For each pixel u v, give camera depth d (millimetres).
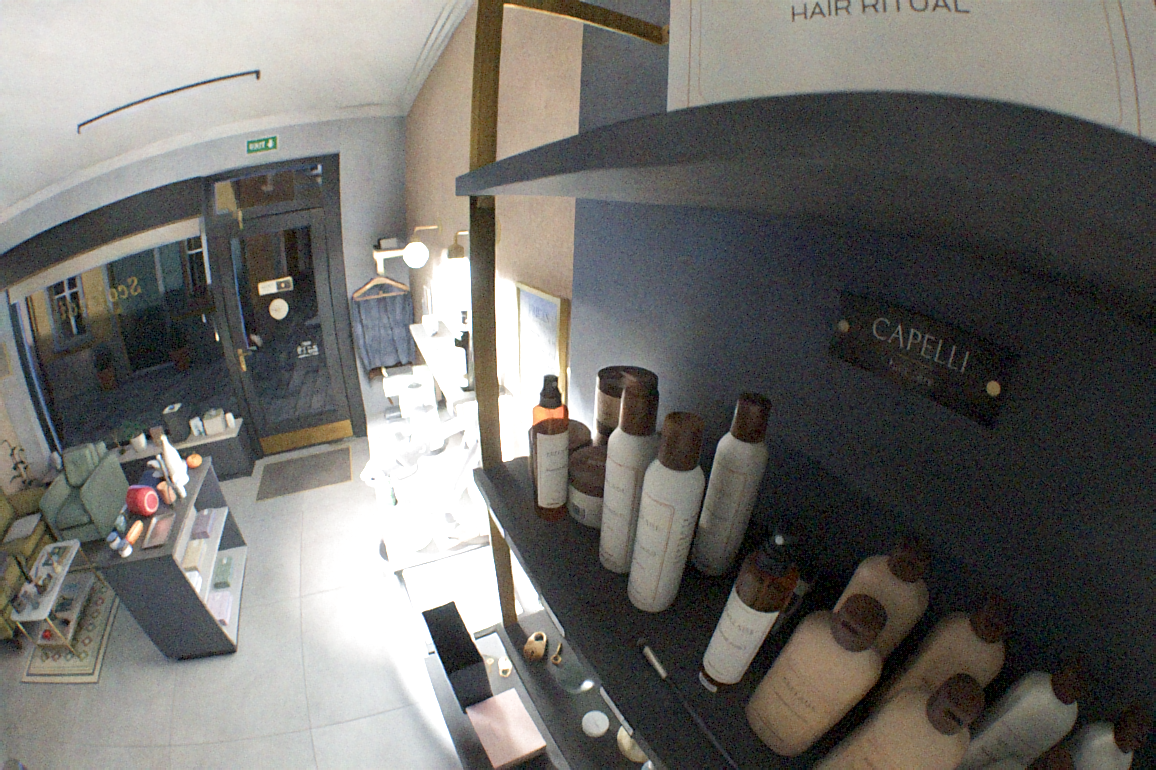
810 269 364
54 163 840
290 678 1529
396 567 1289
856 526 363
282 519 2586
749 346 456
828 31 132
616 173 190
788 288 393
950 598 267
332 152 2552
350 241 2909
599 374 573
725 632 263
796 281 382
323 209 2780
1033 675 132
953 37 83
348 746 1302
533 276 996
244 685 1397
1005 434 220
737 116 108
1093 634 127
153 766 754
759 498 481
